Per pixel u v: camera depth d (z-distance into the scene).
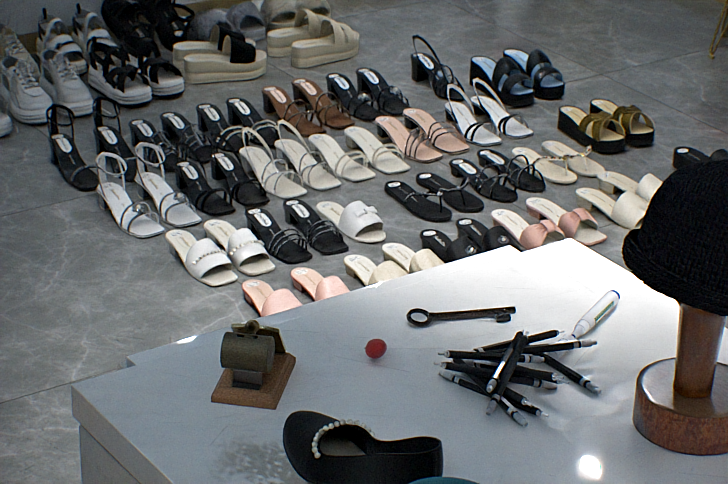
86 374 3.774
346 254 4.303
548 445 1.888
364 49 5.558
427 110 5.127
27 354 3.841
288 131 4.964
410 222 4.469
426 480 1.641
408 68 5.422
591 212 4.549
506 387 1.955
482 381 1.967
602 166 4.808
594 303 2.172
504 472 1.840
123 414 1.921
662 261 1.793
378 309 2.145
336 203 4.523
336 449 1.859
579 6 5.982
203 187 4.561
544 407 1.956
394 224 4.457
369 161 4.779
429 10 5.903
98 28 5.552
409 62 5.468
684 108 5.196
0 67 5.269
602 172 4.683
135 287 4.126
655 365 1.949
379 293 2.183
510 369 1.966
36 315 3.996
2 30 5.331
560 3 6.004
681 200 1.783
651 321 2.136
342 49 5.449
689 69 5.482
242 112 4.952
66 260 4.238
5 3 5.345
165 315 4.012
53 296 4.077
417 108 5.139
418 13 5.873
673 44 5.678
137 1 5.533
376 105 5.151
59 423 3.601
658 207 1.809
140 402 1.944
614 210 4.479
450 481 1.640
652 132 4.917
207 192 4.489
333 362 2.031
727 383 1.918
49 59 5.057
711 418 1.856
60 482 3.415
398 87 5.280
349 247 4.337
